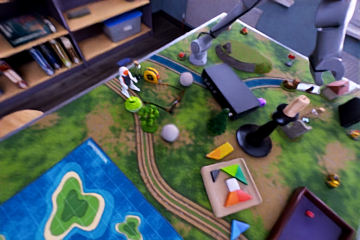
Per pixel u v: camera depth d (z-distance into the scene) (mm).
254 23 1826
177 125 724
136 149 651
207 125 739
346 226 543
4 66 1437
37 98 1761
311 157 704
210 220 548
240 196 569
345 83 846
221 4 1961
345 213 599
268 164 670
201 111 775
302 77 970
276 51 1081
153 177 602
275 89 897
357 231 572
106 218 523
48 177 566
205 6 2113
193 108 780
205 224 541
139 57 2243
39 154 607
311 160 697
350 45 1436
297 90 909
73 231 498
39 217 508
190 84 858
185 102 794
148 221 528
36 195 537
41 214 512
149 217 534
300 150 717
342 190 642
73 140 646
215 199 564
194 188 596
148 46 2382
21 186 549
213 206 558
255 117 786
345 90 858
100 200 546
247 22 1877
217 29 706
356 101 779
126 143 660
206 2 2072
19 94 1684
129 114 731
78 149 625
